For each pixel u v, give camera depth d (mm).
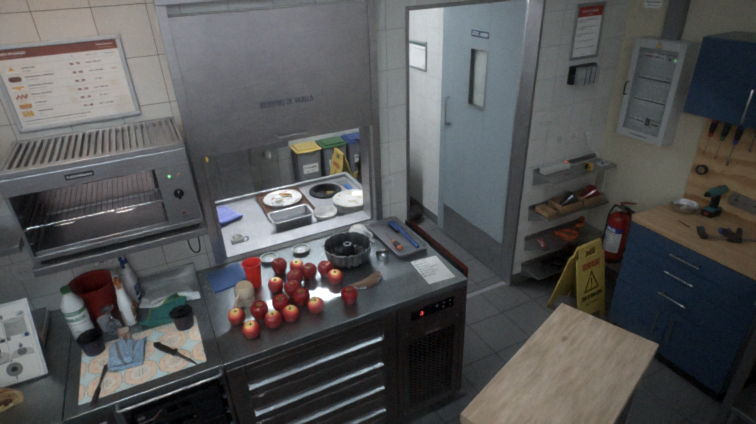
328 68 2348
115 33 1920
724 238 2580
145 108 2083
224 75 2148
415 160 4740
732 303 2465
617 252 3496
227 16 2053
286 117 2358
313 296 2284
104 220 1953
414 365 2526
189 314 2080
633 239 2911
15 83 1840
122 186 1962
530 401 1894
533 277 3634
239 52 2135
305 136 2445
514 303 3577
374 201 2840
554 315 2332
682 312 2734
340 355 2199
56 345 2056
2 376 1855
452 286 2334
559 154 3387
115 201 2107
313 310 2140
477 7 3310
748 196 2693
